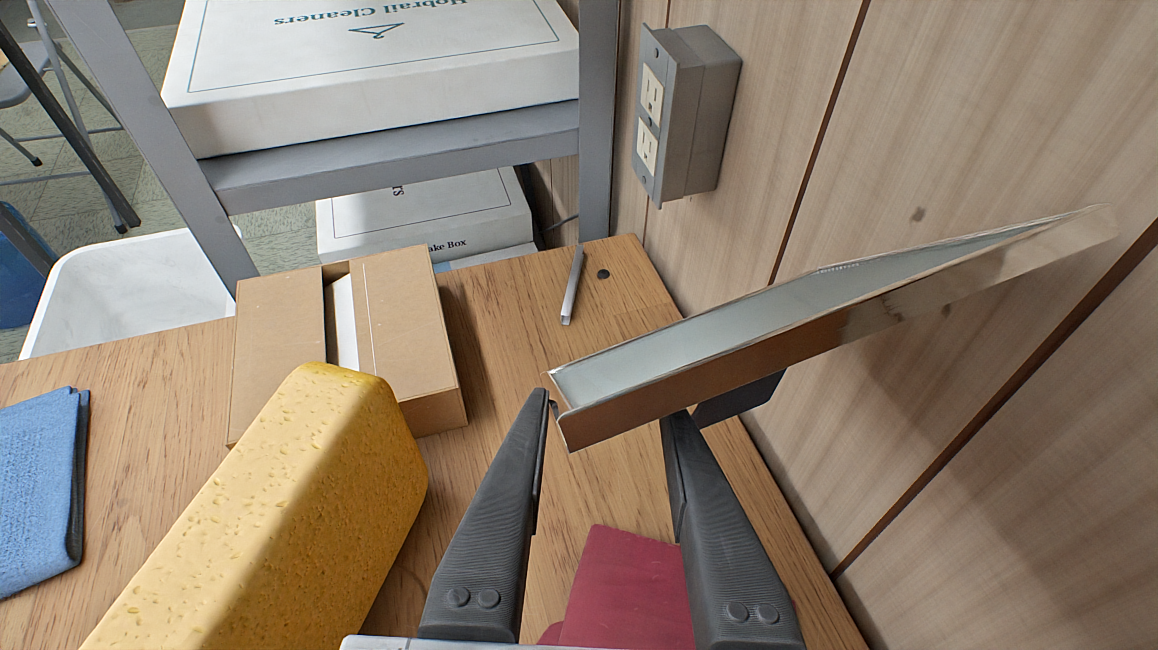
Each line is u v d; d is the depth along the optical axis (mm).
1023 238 161
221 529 262
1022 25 206
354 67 553
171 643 232
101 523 408
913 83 255
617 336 515
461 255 993
